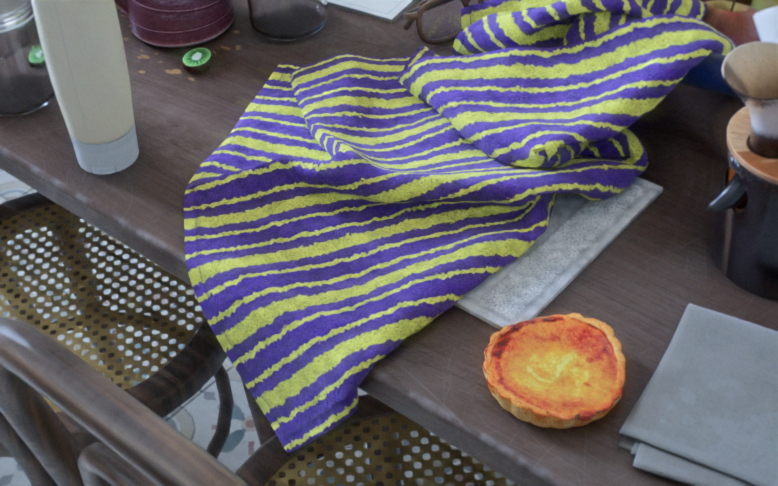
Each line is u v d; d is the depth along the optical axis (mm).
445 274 832
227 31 1135
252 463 1121
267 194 924
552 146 872
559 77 943
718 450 721
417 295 819
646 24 904
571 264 856
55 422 849
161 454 600
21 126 1036
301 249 885
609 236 876
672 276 847
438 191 875
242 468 1118
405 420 1153
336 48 1100
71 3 870
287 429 854
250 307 851
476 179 874
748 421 736
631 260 862
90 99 923
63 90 922
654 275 849
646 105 889
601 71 924
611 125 887
